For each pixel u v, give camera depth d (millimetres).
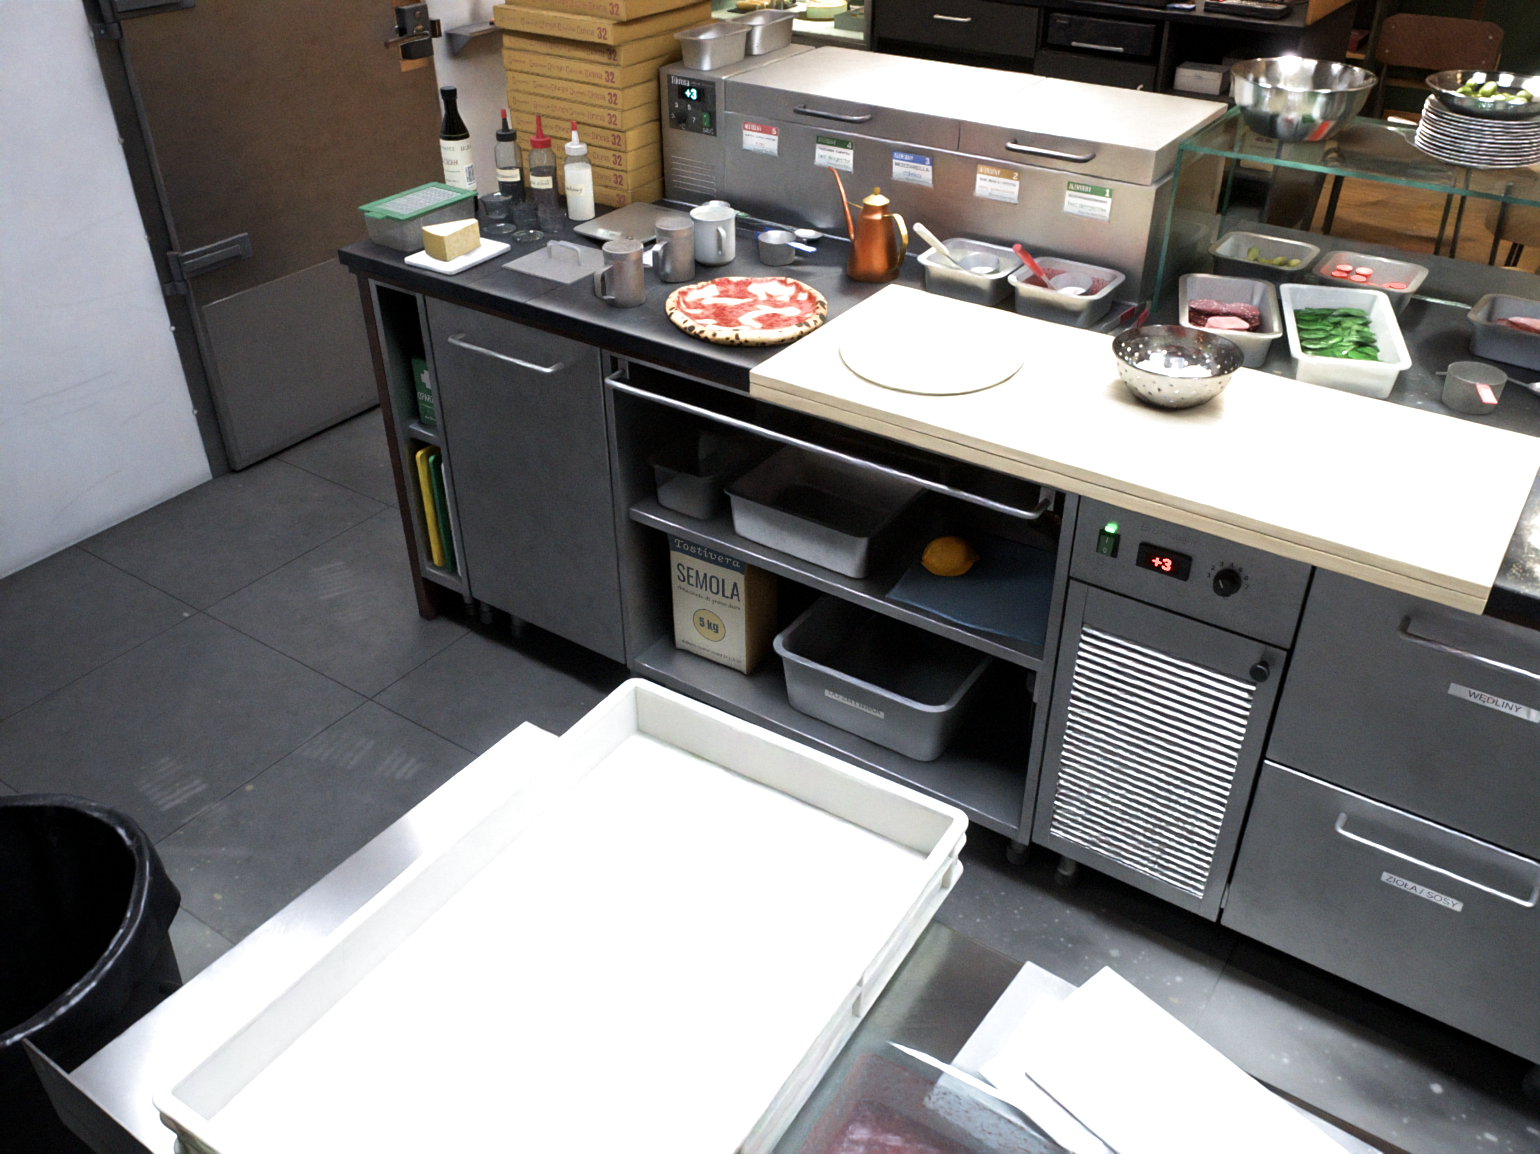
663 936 1183
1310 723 1895
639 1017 1110
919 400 2010
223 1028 1026
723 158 2746
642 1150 1008
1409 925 1958
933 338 2194
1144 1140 1001
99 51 3081
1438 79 2113
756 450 2758
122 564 3340
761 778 1348
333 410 3938
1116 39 4803
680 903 1216
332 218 3724
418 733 2792
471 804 1342
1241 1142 1000
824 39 5490
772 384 2085
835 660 2736
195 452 3638
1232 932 2339
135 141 3220
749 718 2617
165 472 3579
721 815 1312
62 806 1747
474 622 3130
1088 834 2250
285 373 3752
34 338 3167
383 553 3384
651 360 2286
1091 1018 1094
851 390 2039
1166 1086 1041
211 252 3426
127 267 3308
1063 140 2317
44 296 3156
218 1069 1021
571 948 1172
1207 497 1764
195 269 3396
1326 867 1995
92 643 3059
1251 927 2132
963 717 2525
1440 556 1642
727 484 2437
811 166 2633
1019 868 2468
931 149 2466
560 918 1201
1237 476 1812
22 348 3151
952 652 2759
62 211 3129
